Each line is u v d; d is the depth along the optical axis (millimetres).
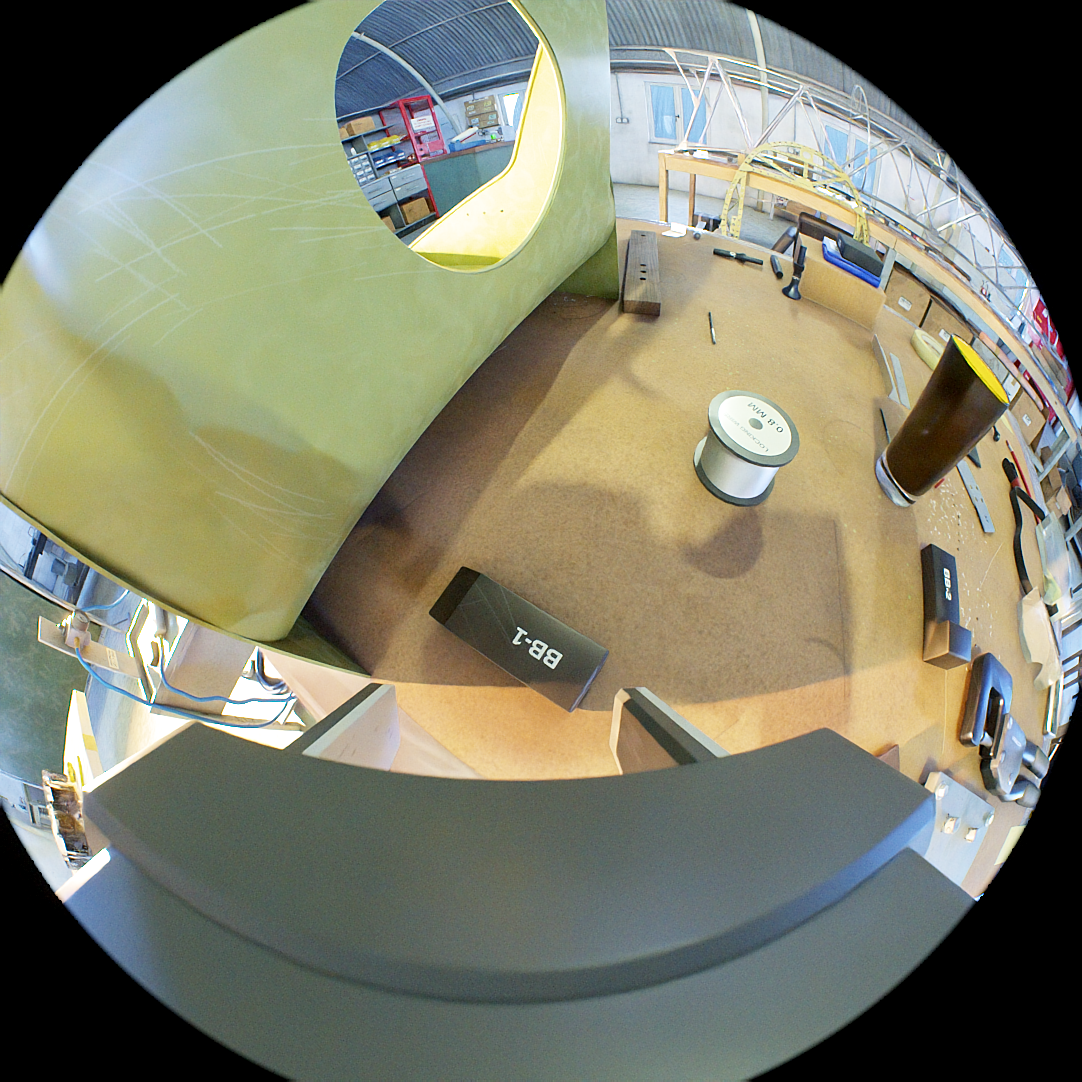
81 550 52
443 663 210
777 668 171
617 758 86
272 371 84
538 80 132
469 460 275
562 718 185
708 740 56
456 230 344
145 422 53
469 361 188
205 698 558
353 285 93
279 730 989
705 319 316
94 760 272
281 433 98
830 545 193
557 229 179
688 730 62
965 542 154
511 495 253
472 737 188
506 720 189
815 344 281
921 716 121
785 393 255
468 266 389
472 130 1674
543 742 181
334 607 240
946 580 139
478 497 258
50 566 2259
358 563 252
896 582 167
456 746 187
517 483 257
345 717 66
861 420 229
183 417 63
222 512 89
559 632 174
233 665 698
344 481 138
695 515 222
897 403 230
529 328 346
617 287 337
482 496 257
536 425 279
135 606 1445
